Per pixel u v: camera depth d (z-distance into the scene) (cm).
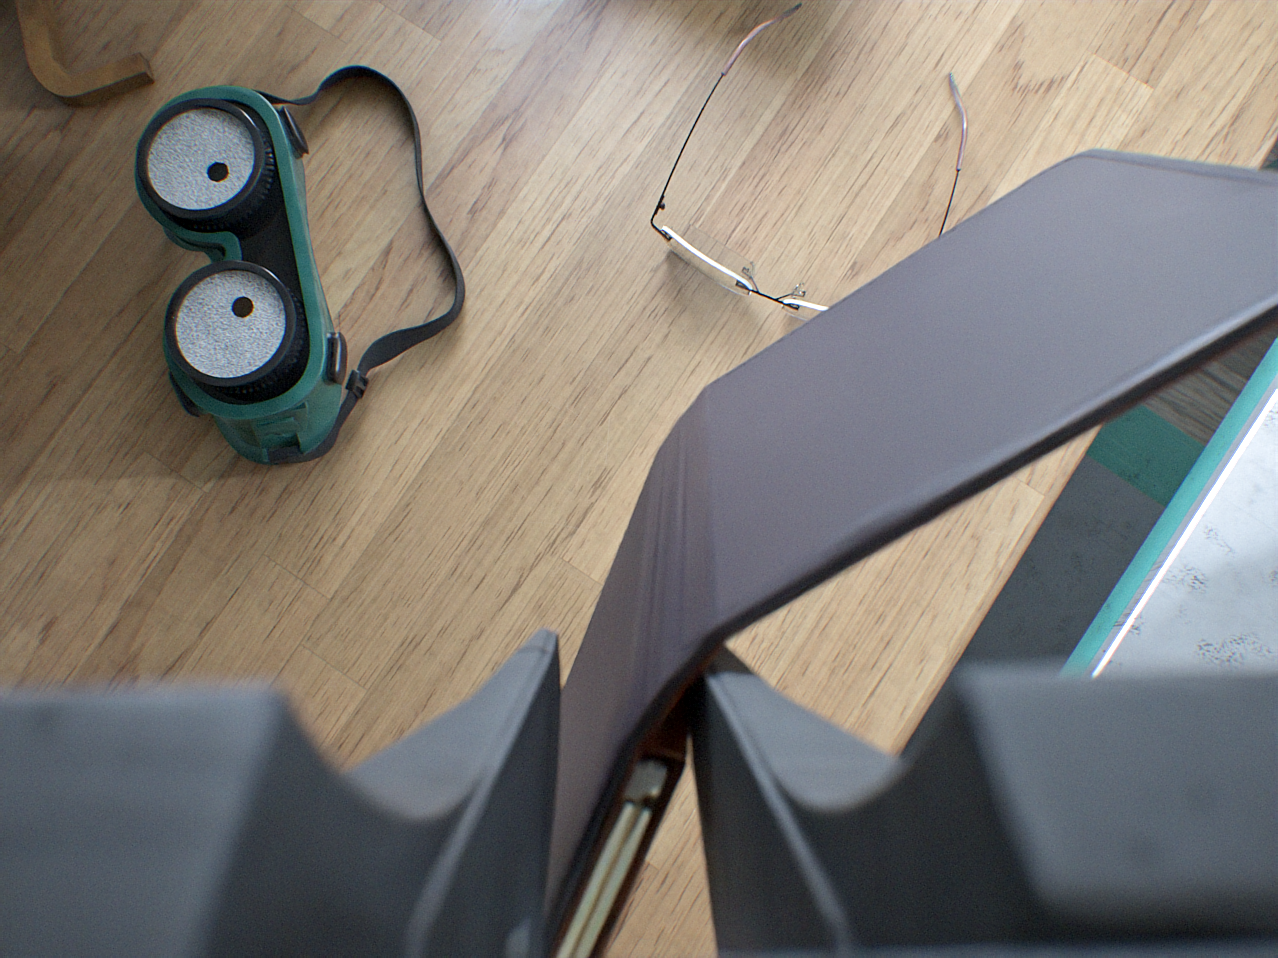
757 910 9.6
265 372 47.4
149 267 55.1
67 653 52.3
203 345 47.9
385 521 53.1
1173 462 129.8
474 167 55.7
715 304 54.6
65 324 54.7
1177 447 130.1
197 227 49.7
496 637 52.3
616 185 55.5
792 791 8.2
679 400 53.9
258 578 52.8
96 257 55.2
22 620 52.6
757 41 56.6
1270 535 52.8
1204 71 56.2
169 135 49.4
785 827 8.0
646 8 56.9
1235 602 52.4
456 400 54.0
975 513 53.0
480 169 55.7
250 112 50.9
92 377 54.3
